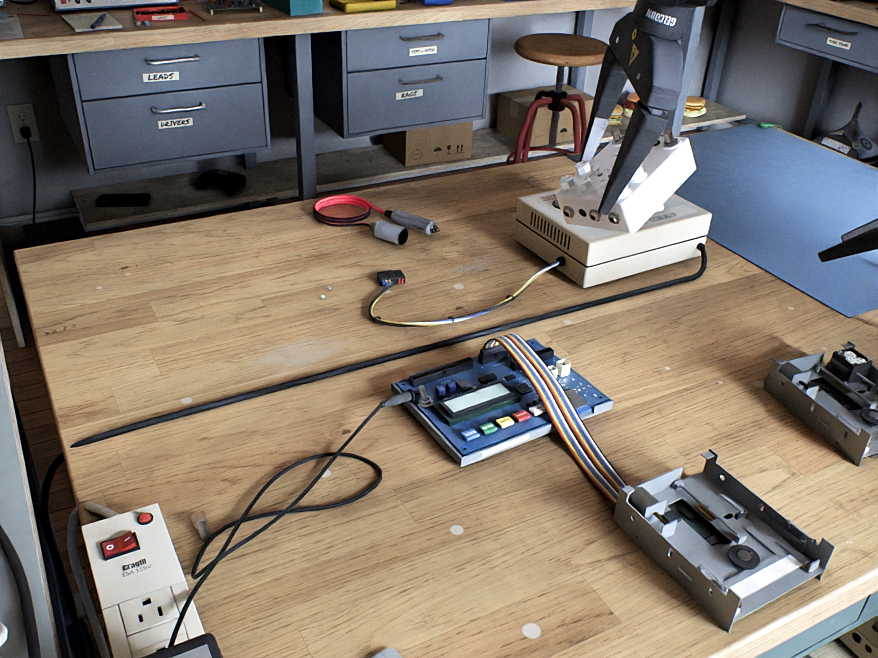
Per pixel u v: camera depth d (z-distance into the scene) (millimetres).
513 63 3259
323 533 668
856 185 1336
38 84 2496
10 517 616
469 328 935
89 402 798
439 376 826
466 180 1297
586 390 822
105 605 562
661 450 770
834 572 654
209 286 992
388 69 2311
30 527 609
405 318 948
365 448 757
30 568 577
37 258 1033
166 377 836
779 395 839
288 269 1034
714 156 1423
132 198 2599
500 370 845
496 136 3240
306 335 910
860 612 781
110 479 711
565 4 2439
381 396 823
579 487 724
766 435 795
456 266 1057
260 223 1141
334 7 2212
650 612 615
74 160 2653
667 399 837
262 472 725
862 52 2540
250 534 664
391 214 1146
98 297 961
